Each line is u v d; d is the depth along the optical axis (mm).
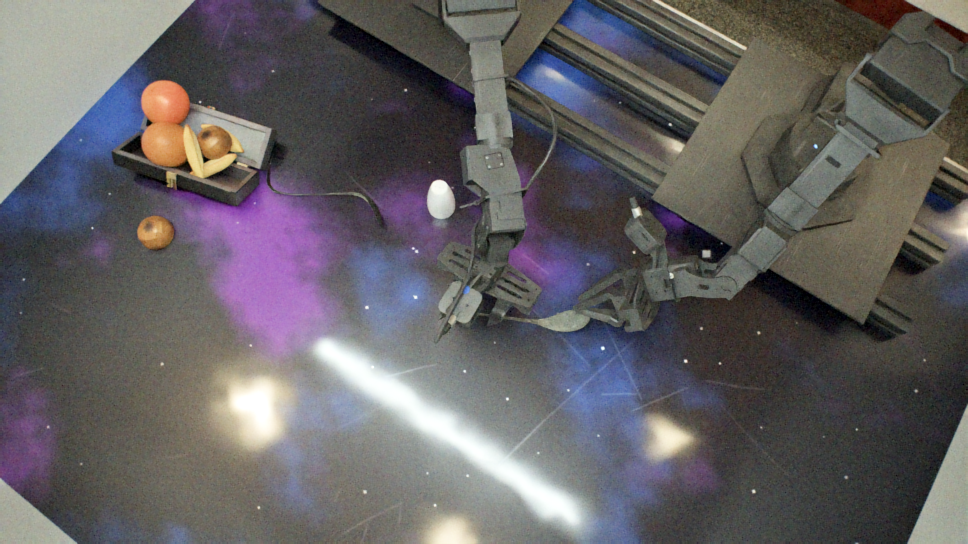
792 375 1071
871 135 738
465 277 890
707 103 1222
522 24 1215
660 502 1010
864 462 1031
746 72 1189
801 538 996
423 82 1229
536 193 1163
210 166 1119
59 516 994
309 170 1172
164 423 1038
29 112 1099
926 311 1106
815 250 1087
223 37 1255
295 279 1112
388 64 1240
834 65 2123
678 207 1108
